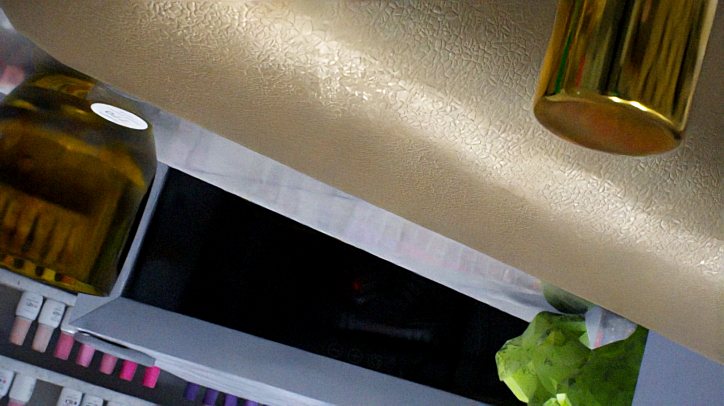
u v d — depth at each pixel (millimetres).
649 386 411
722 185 223
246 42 183
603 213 223
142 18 182
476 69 192
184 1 176
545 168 211
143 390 1672
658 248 234
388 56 187
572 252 247
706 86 216
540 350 593
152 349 965
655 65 119
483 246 268
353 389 938
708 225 228
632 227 227
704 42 125
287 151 233
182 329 968
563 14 127
